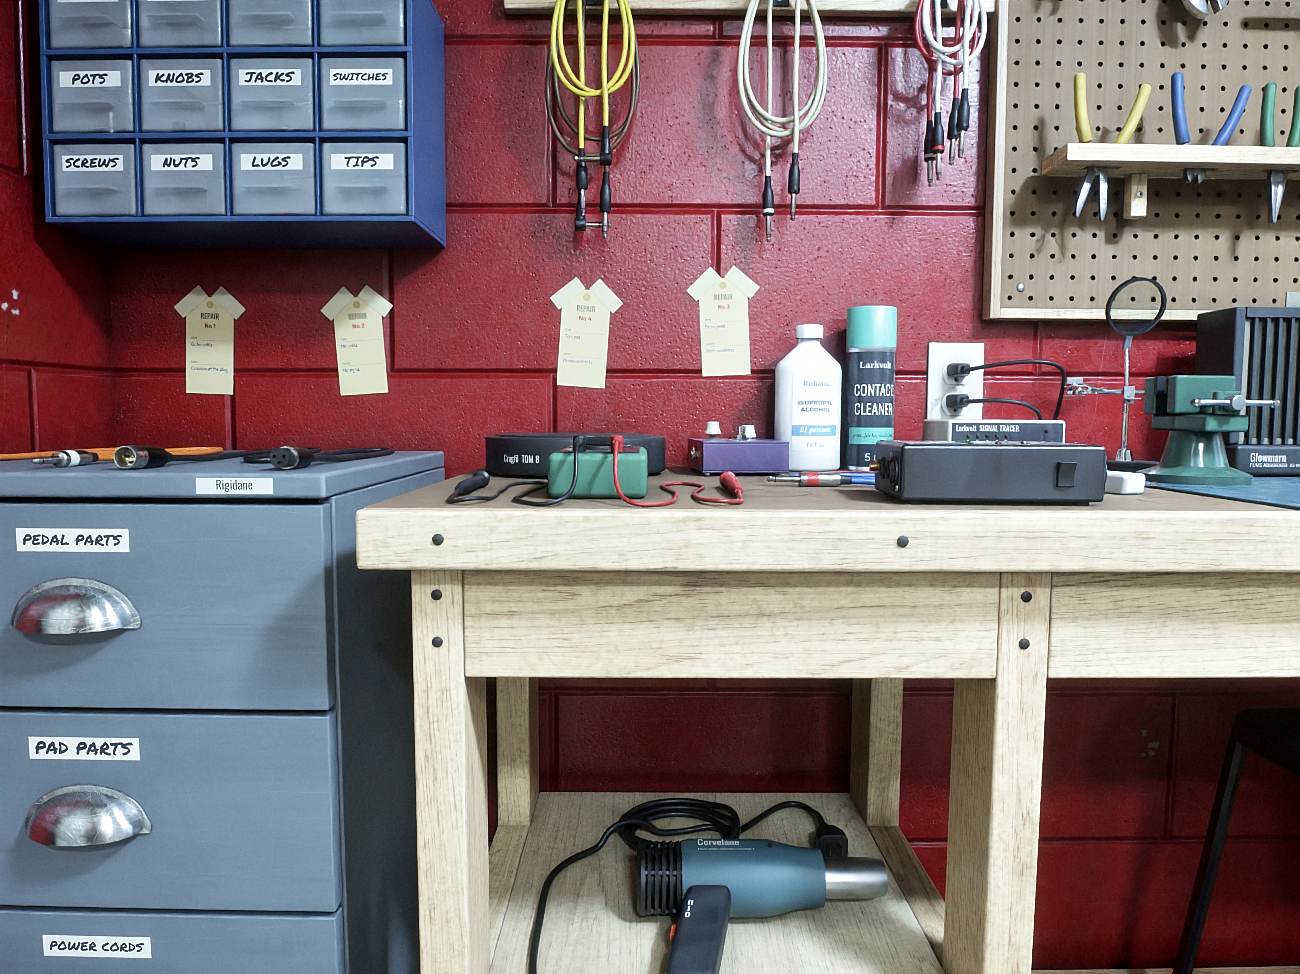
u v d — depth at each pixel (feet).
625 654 2.065
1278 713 2.987
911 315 3.519
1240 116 3.184
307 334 3.523
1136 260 3.414
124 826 2.195
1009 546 1.946
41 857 2.252
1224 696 3.648
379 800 2.629
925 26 3.160
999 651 2.068
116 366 3.532
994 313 3.421
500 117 3.454
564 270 3.503
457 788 2.091
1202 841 3.700
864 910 2.709
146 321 3.517
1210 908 3.725
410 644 2.980
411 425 3.553
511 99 3.449
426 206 3.166
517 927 2.613
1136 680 3.642
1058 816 3.690
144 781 2.235
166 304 3.512
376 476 2.596
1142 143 3.378
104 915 2.266
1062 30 3.343
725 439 3.230
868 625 2.060
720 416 3.551
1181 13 3.338
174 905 2.263
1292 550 1.947
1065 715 3.654
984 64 3.439
